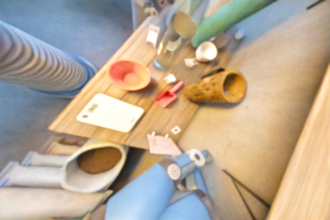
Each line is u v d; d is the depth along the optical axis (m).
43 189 0.442
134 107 0.372
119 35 0.973
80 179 0.450
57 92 0.666
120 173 0.939
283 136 0.203
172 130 0.468
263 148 0.216
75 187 0.410
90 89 0.327
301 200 0.063
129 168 0.824
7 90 0.725
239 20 0.347
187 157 0.126
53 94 0.695
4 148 0.747
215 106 0.431
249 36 0.569
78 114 0.321
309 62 0.247
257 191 0.185
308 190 0.064
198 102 0.518
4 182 0.439
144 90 0.399
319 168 0.065
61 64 0.527
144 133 0.416
